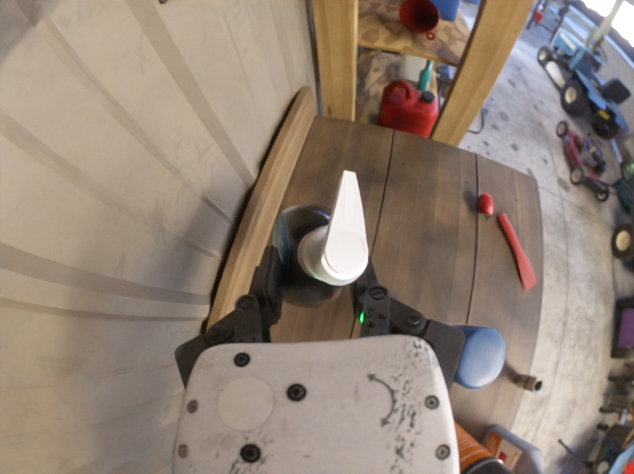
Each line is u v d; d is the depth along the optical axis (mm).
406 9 407
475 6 2683
